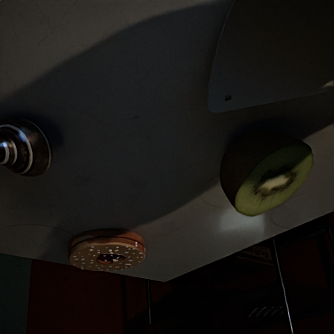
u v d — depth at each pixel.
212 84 0.219
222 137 0.283
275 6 0.193
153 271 0.499
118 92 0.240
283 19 0.201
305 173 0.278
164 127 0.269
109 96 0.242
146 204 0.356
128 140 0.278
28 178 0.309
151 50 0.215
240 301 1.695
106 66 0.222
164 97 0.246
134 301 2.554
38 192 0.327
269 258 2.169
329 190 0.357
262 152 0.246
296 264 2.149
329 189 0.355
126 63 0.222
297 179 0.278
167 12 0.197
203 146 0.290
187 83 0.237
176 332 2.158
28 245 0.411
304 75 0.225
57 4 0.189
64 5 0.190
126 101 0.246
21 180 0.311
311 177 0.336
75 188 0.326
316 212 0.392
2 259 1.698
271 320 2.075
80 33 0.203
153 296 2.657
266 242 2.143
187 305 2.632
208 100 0.225
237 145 0.260
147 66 0.224
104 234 0.387
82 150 0.284
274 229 0.418
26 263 1.753
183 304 2.660
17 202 0.338
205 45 0.215
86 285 2.399
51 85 0.231
